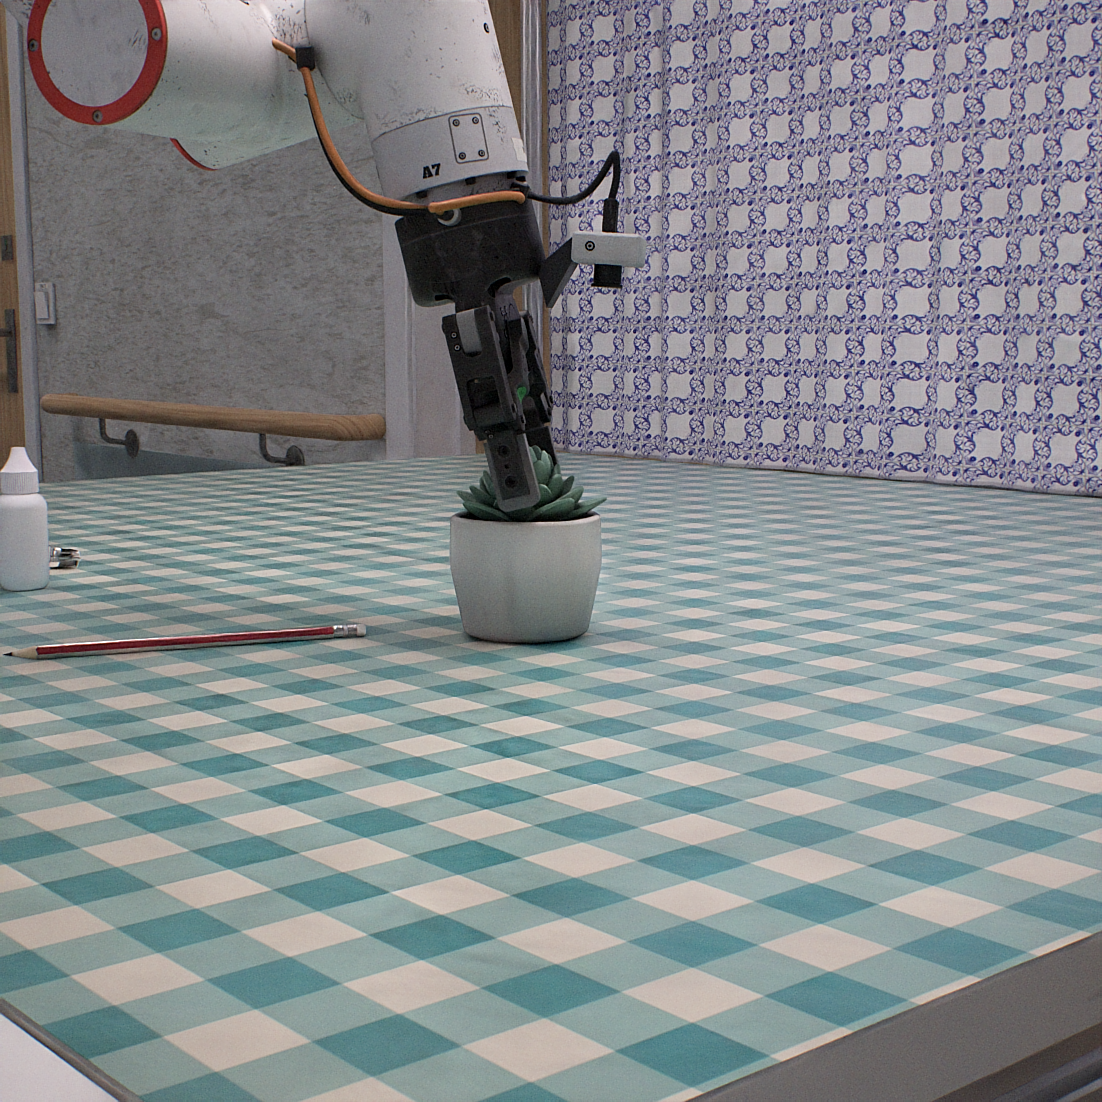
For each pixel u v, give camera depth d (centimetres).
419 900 51.5
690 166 204.5
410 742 70.8
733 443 201.9
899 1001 43.8
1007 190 172.7
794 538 136.1
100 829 58.8
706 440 207.2
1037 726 73.2
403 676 83.9
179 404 302.3
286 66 91.2
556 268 91.5
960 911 50.4
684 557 125.5
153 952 47.4
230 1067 40.0
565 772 66.0
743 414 200.7
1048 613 101.1
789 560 123.7
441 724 73.9
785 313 196.2
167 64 82.1
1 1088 39.7
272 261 287.0
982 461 178.3
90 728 73.5
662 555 126.6
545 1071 39.8
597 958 46.8
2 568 110.7
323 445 280.0
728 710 76.4
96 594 109.5
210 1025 42.4
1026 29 168.8
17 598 108.1
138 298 325.7
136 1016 43.0
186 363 313.4
